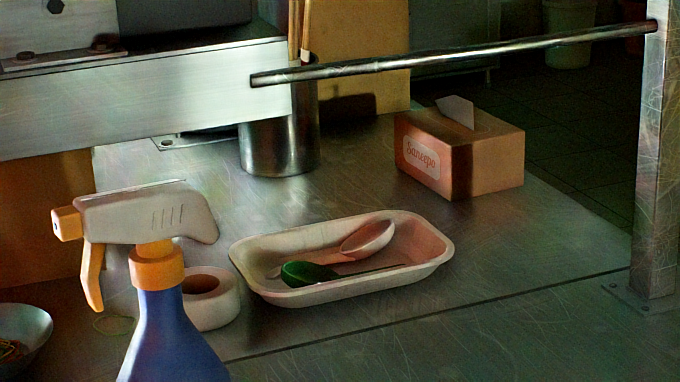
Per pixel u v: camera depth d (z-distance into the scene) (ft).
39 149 2.412
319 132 4.242
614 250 3.456
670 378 2.757
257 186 4.094
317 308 3.185
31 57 2.375
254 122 4.082
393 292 3.257
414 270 3.226
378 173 4.163
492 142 3.859
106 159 4.437
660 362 2.830
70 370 2.919
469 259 3.442
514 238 3.572
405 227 3.539
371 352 2.940
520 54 16.501
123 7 2.474
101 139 2.456
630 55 16.283
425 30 14.298
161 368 2.212
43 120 2.393
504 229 3.640
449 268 3.389
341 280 3.127
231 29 2.607
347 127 4.681
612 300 3.151
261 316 3.154
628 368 2.810
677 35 2.831
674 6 2.796
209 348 2.291
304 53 4.152
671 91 2.886
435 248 3.374
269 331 3.071
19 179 3.298
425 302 3.190
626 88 14.786
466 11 14.427
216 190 4.075
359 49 4.697
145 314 2.203
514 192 3.932
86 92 2.407
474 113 4.111
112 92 2.429
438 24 14.339
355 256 3.408
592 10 15.474
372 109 4.809
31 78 2.352
